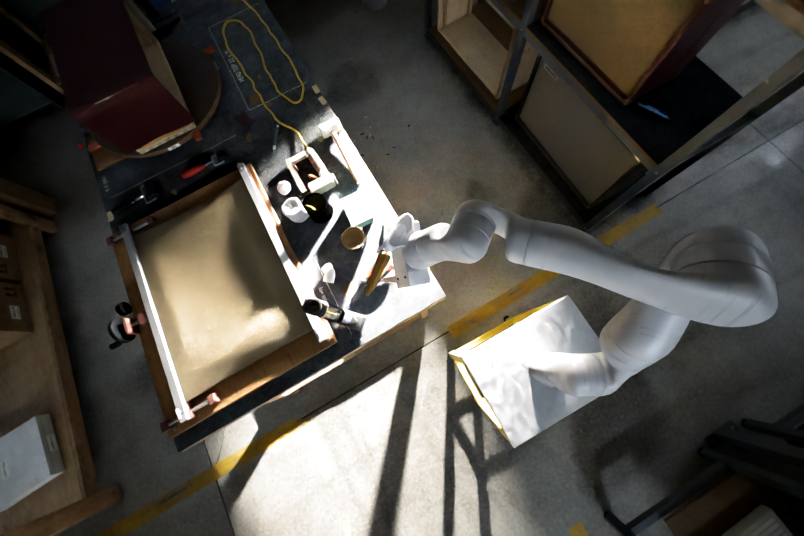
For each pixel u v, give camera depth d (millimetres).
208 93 1356
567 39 1485
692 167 2063
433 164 2207
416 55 2482
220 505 1728
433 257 581
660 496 1597
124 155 1307
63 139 2508
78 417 1800
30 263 2042
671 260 423
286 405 1844
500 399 992
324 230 1193
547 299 1901
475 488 1664
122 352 2001
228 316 1101
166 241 1175
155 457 1819
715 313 370
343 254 1161
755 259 355
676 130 1354
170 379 1021
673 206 2002
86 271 2175
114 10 1171
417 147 2254
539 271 1951
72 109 1052
